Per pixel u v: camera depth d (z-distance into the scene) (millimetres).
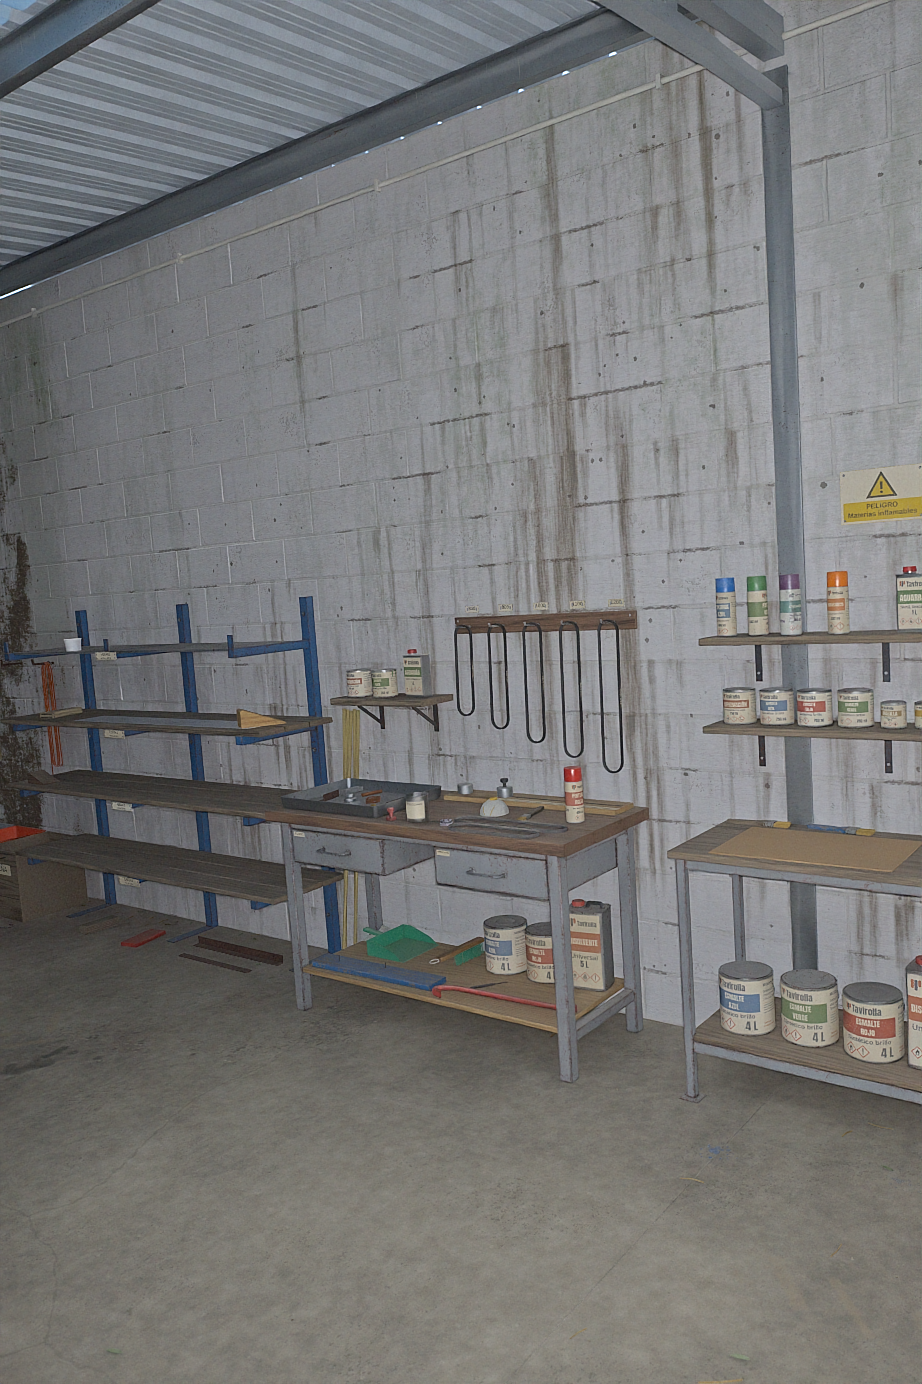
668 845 4083
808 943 3778
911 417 3374
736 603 3802
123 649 5342
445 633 4607
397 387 4600
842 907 3703
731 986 3533
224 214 5101
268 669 5309
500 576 4398
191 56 3649
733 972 3574
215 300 5212
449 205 4323
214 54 3652
